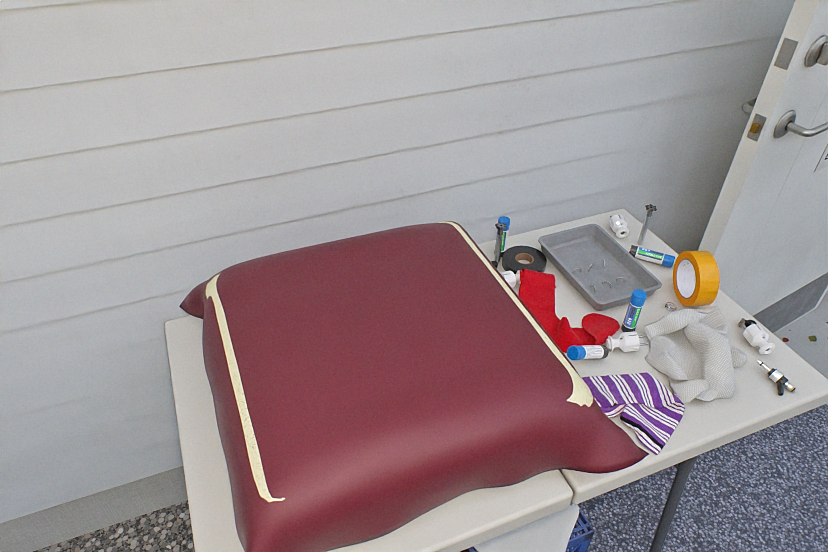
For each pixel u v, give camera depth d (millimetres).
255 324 987
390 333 965
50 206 1077
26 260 1121
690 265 1260
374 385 886
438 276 1072
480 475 866
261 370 916
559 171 1494
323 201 1286
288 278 1068
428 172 1344
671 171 1645
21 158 1011
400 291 1042
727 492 1745
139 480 1597
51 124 999
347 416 843
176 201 1164
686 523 1673
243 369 927
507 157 1403
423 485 825
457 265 1100
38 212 1075
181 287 1281
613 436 910
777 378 1086
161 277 1250
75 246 1141
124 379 1372
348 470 791
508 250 1361
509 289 1082
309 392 876
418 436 823
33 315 1193
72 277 1178
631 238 1427
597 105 1408
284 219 1275
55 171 1047
